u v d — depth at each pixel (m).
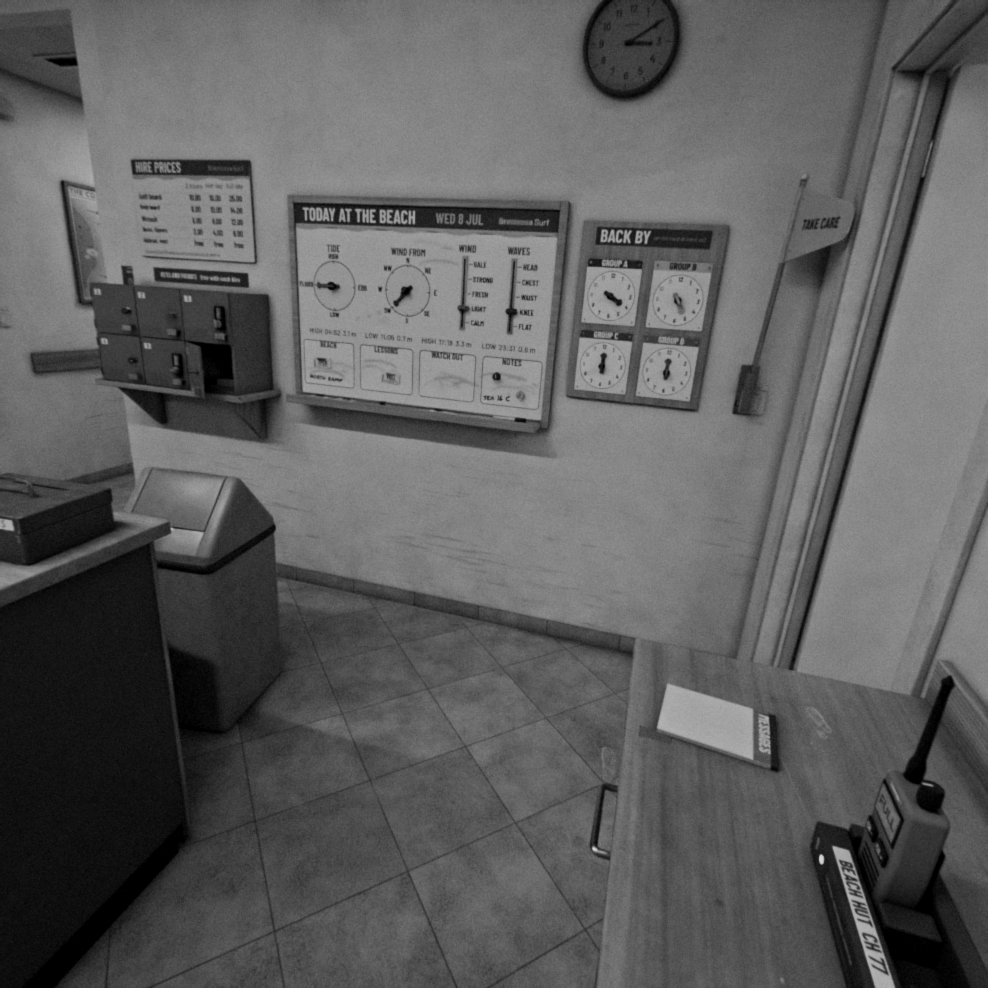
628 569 2.406
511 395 2.313
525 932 1.358
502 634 2.579
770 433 2.100
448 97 2.082
